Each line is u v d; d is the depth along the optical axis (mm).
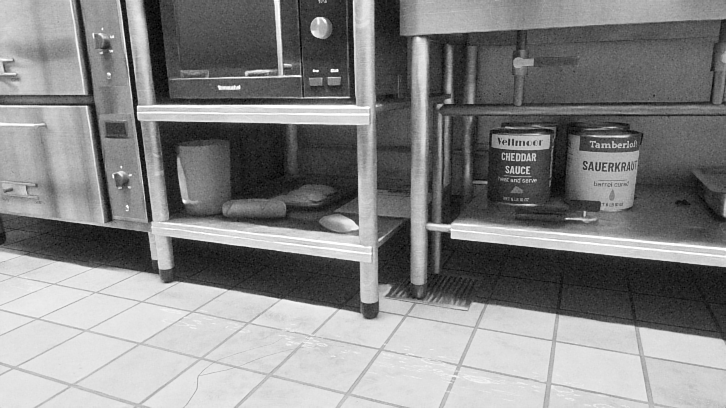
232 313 1170
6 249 1651
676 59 1407
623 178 1183
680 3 870
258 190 1642
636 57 1443
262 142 1778
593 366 931
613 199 1193
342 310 1173
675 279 1308
